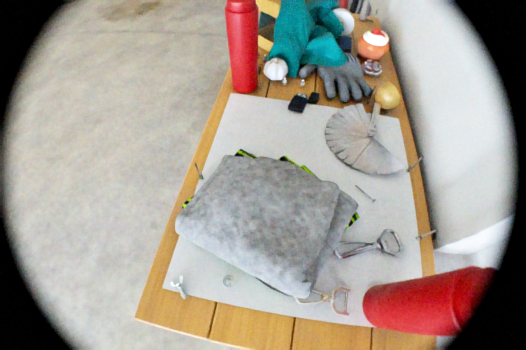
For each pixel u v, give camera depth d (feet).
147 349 3.022
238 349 3.083
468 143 0.950
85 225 3.971
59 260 3.613
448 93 1.130
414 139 1.437
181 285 0.899
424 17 1.400
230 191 0.947
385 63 1.772
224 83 1.589
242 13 1.080
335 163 1.246
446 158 1.099
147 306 0.883
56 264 3.572
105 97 5.737
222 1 8.756
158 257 0.989
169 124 5.246
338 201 0.989
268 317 0.877
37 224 3.924
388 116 1.456
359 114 1.391
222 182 1.017
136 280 3.533
